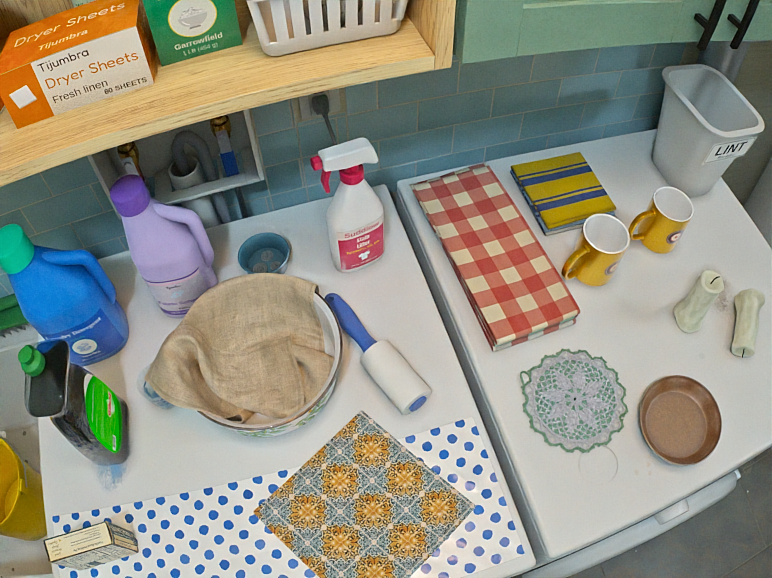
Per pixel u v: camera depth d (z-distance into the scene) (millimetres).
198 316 828
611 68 1085
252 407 817
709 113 1009
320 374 829
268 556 709
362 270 964
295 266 971
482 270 912
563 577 1012
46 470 768
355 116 1021
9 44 499
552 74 1062
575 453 780
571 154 1073
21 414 1216
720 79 952
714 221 1012
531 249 933
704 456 740
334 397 842
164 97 533
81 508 738
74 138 508
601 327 893
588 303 918
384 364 814
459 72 1002
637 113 1224
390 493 757
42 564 1056
